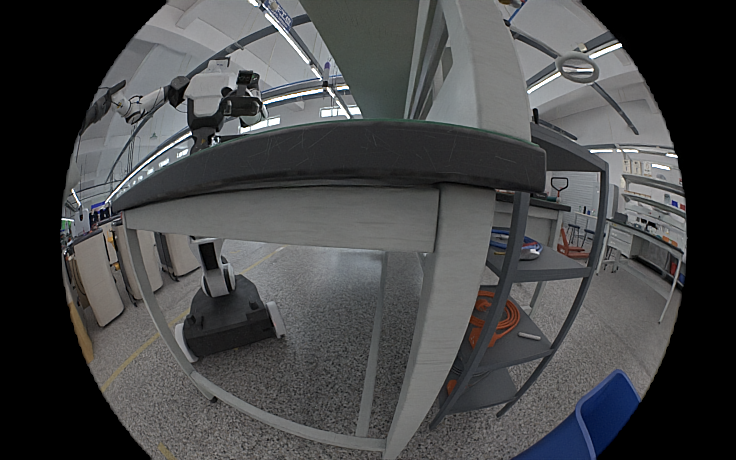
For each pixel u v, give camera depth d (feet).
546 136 0.635
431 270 0.455
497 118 0.266
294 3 4.458
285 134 0.283
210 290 2.416
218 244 2.328
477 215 0.383
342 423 1.520
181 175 0.323
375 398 1.916
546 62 6.054
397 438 0.745
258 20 4.984
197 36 2.945
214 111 1.789
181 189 0.335
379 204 0.415
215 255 2.442
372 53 1.340
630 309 1.665
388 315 3.730
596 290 3.392
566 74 0.745
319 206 0.429
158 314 0.909
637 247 2.306
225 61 1.559
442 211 0.391
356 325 3.402
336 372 2.315
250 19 4.565
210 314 2.307
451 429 1.354
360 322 3.494
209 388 1.045
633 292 2.178
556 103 9.098
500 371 1.640
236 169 0.307
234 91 1.117
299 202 0.431
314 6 0.609
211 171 0.312
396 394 1.976
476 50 0.225
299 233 0.451
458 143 0.262
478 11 0.176
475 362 1.027
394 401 1.866
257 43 7.460
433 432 1.360
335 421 1.537
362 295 4.452
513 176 0.263
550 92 8.728
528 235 2.386
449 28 0.280
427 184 0.704
